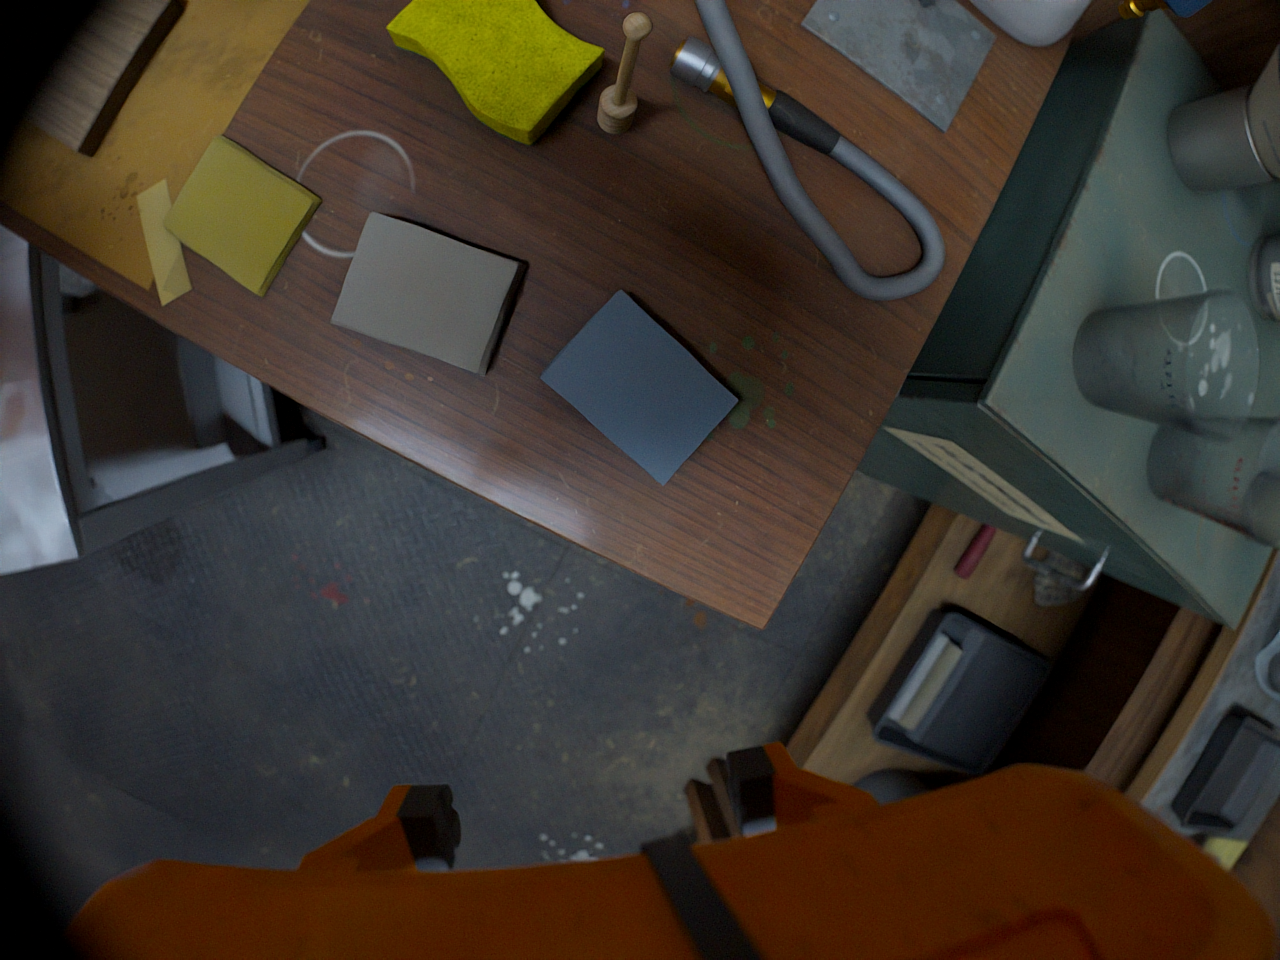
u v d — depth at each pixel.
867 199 0.354
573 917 0.080
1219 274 0.392
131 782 1.071
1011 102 0.362
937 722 1.115
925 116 0.348
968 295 0.437
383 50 0.270
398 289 0.287
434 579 1.175
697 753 1.403
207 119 0.250
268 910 0.074
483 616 1.215
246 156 0.257
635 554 0.368
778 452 0.375
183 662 1.066
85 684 1.001
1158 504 0.418
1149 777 0.519
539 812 1.342
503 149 0.301
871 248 0.361
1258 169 0.299
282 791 1.179
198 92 0.244
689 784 1.400
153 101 0.235
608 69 0.303
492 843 1.332
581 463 0.349
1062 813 0.090
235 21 0.238
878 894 0.081
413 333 0.294
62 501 0.385
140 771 1.074
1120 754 0.582
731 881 0.088
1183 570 0.444
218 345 0.283
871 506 1.369
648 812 1.410
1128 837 0.076
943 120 0.351
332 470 1.082
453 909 0.081
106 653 1.008
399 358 0.312
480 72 0.265
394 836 0.117
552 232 0.318
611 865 0.094
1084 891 0.071
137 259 0.256
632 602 1.284
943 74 0.344
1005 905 0.073
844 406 0.379
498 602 1.216
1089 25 0.410
